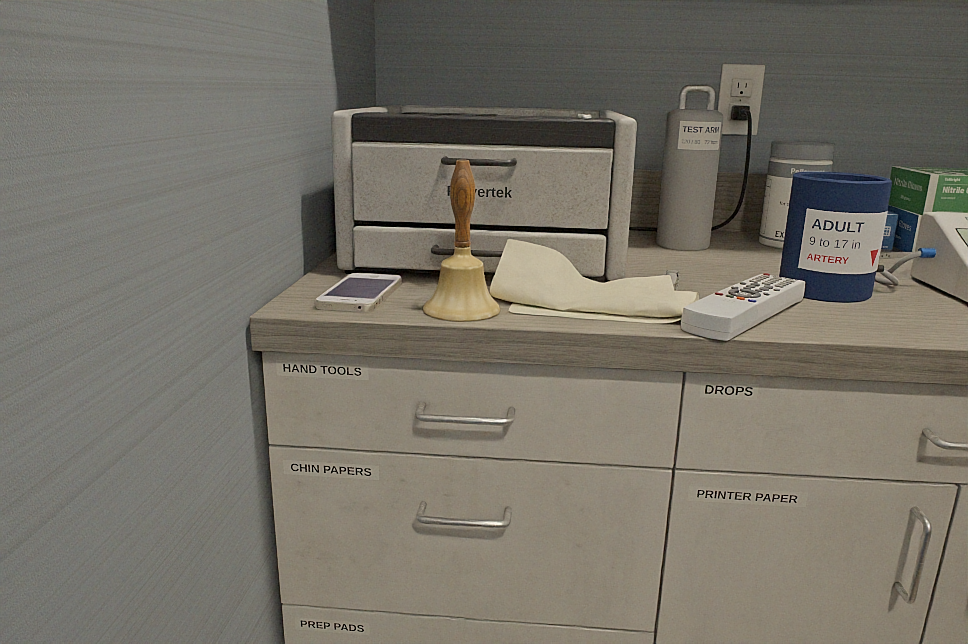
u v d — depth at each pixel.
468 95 1.276
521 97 1.270
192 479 0.662
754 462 0.786
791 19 1.197
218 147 0.685
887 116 1.228
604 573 0.842
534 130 0.860
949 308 0.847
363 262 0.902
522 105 1.273
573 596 0.855
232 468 0.750
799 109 1.237
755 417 0.771
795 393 0.759
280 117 0.838
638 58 1.235
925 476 0.774
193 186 0.640
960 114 1.218
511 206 0.879
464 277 0.764
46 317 0.456
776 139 1.255
